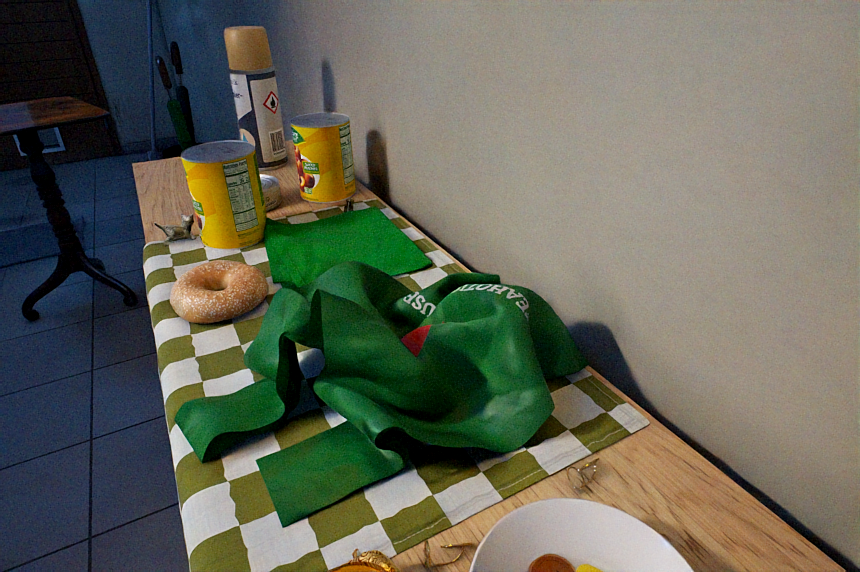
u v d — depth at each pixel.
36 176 1.794
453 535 0.297
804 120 0.263
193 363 0.424
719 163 0.308
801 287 0.285
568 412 0.376
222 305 0.464
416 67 0.597
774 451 0.323
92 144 3.573
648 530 0.272
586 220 0.416
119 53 3.456
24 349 1.797
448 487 0.323
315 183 0.705
